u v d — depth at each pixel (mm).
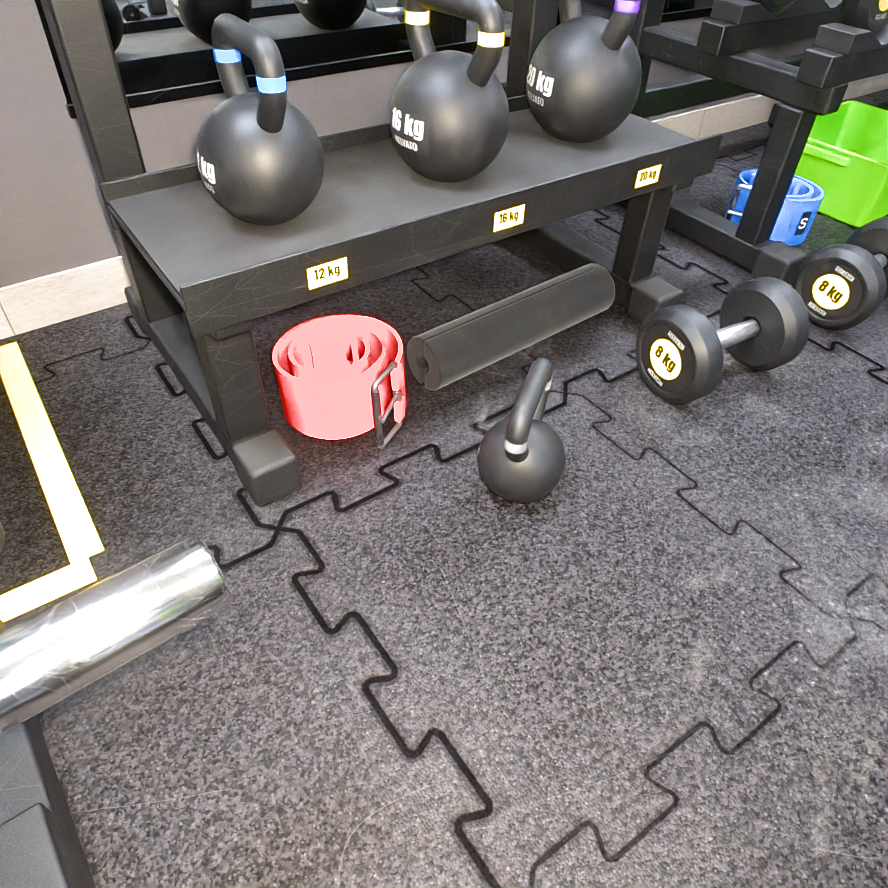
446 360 1018
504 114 864
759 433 1024
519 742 678
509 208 869
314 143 770
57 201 1073
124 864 589
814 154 1534
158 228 806
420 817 625
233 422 871
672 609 796
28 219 1063
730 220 1458
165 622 377
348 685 716
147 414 1013
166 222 817
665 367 1033
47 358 1104
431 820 623
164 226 810
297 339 990
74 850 554
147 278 1035
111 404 1027
